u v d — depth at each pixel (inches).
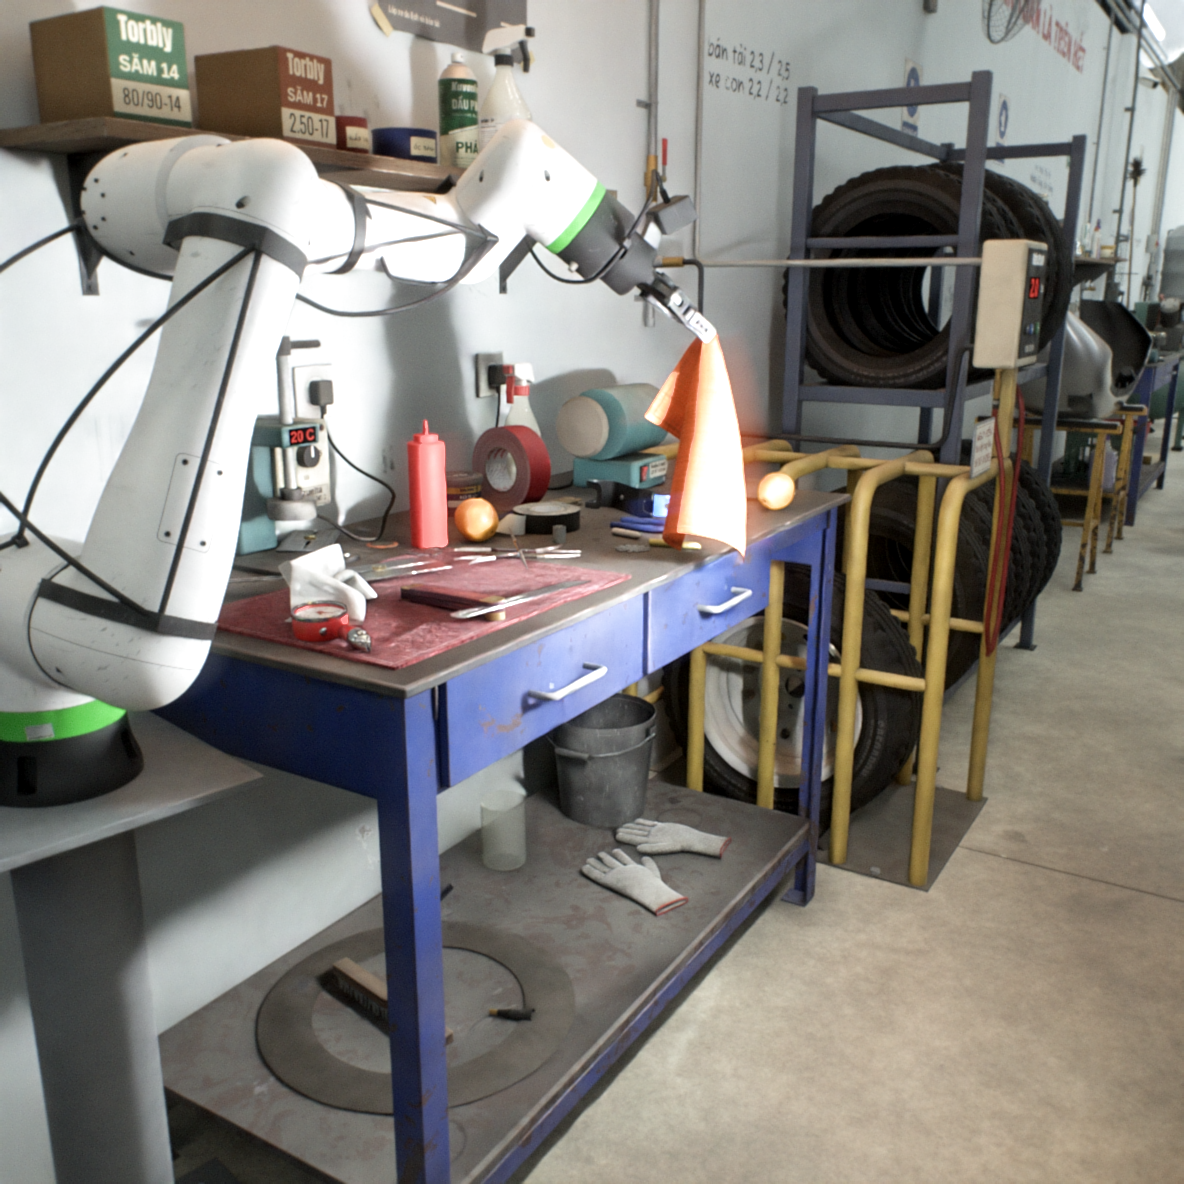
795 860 89.74
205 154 39.87
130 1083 48.42
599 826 91.56
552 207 53.47
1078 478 260.20
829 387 114.94
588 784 90.37
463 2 78.26
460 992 69.93
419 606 54.79
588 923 77.57
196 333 38.46
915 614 110.67
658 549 67.71
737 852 87.41
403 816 46.78
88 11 49.58
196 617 38.88
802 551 88.06
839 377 117.00
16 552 42.04
